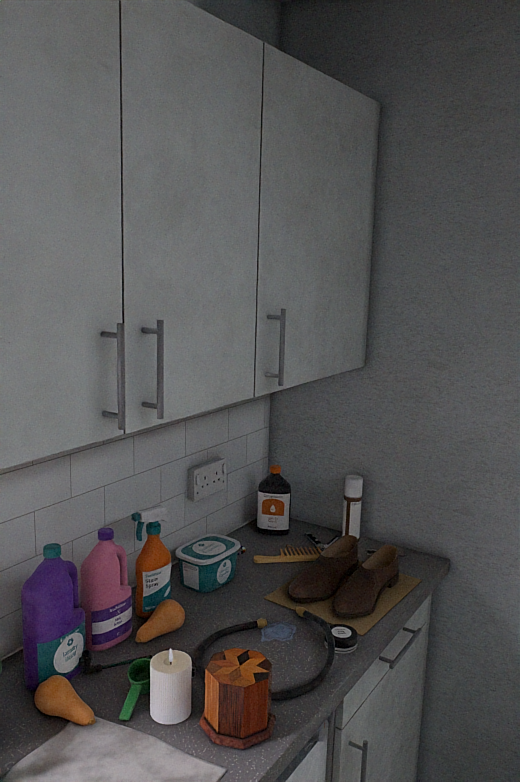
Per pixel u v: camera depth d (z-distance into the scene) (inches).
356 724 61.17
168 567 62.06
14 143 35.10
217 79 48.38
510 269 67.67
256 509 85.88
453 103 68.27
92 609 55.11
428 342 73.29
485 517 72.74
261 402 83.59
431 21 68.25
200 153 47.84
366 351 77.34
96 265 40.94
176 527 72.17
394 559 70.64
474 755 77.50
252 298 55.83
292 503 85.86
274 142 55.63
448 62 67.95
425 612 75.51
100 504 61.99
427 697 79.63
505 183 66.74
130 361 44.52
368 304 76.26
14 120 34.93
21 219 36.04
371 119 70.47
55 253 38.23
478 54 66.34
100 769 43.23
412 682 74.70
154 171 44.14
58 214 38.06
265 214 55.87
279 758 44.80
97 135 39.71
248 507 84.16
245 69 51.03
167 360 47.68
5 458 37.13
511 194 66.60
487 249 68.58
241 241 53.46
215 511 78.07
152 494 68.09
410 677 73.79
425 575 71.46
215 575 66.59
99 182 40.30
